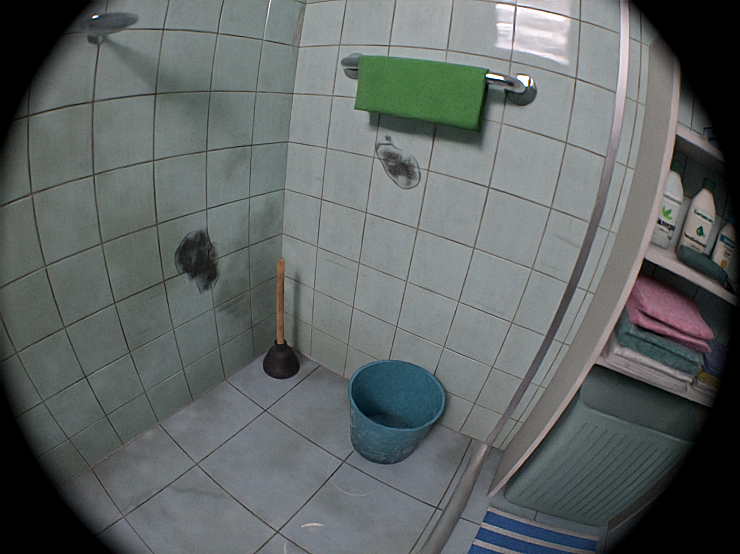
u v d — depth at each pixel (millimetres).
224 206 850
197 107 657
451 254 819
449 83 603
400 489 787
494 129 663
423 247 854
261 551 560
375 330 1026
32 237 403
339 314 1083
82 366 567
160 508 583
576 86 526
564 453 594
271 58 773
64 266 489
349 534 646
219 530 584
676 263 378
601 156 551
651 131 410
